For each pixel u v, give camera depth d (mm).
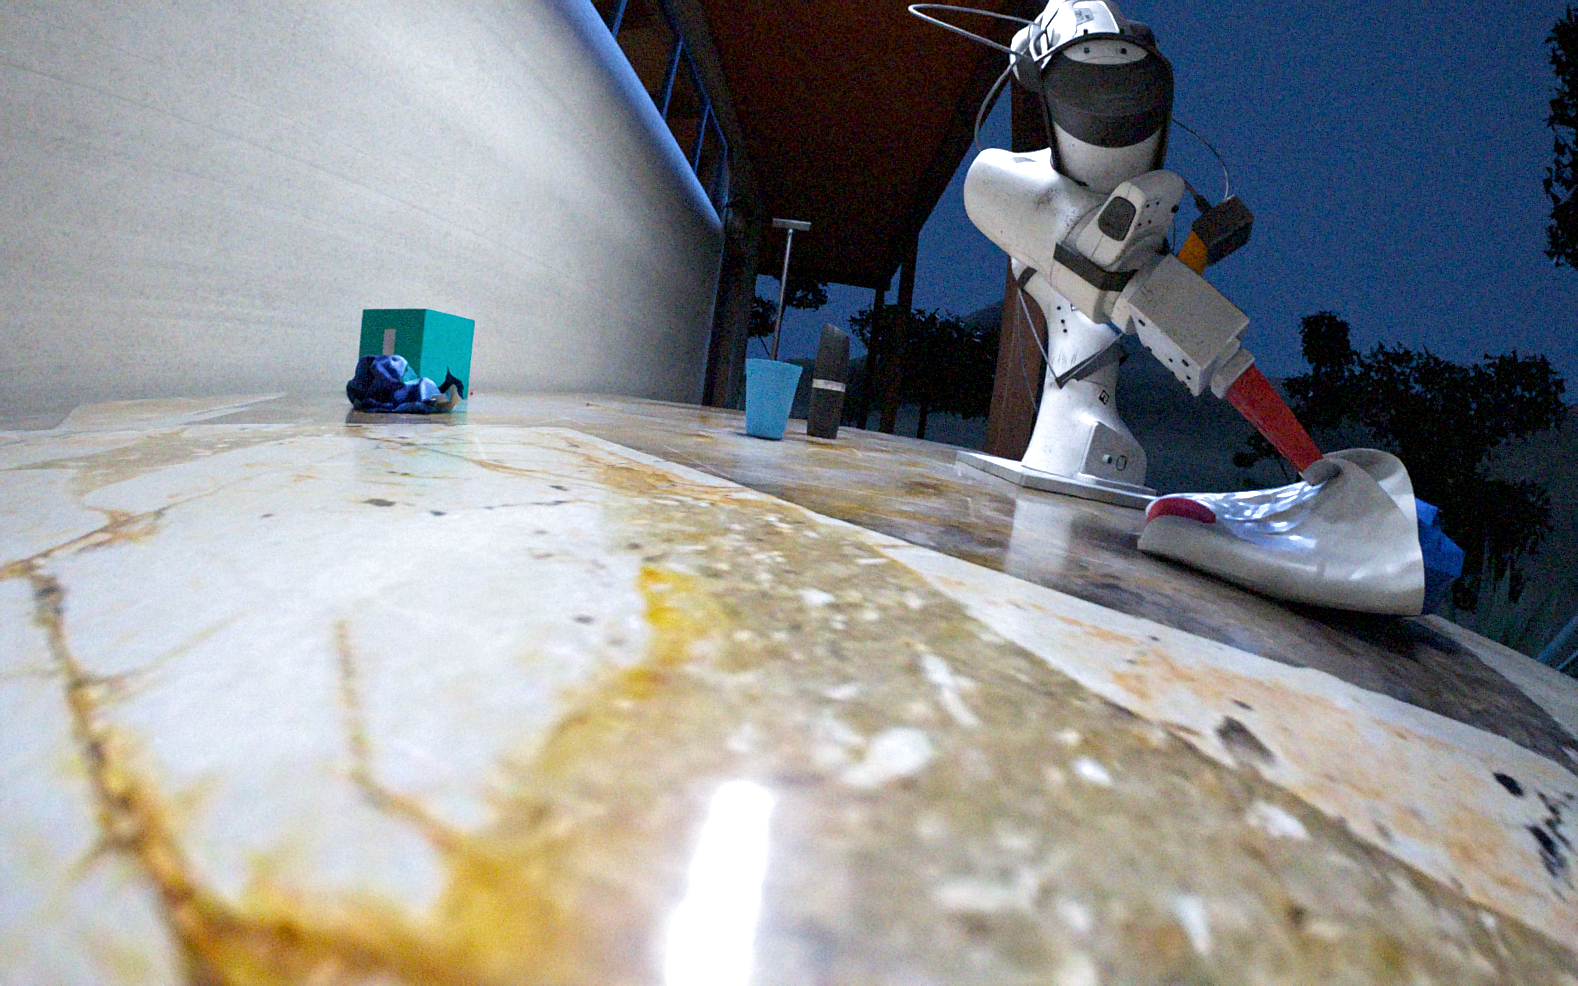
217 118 266
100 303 208
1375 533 97
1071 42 186
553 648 79
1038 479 469
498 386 1086
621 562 126
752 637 95
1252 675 77
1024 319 1391
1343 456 135
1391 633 89
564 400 878
